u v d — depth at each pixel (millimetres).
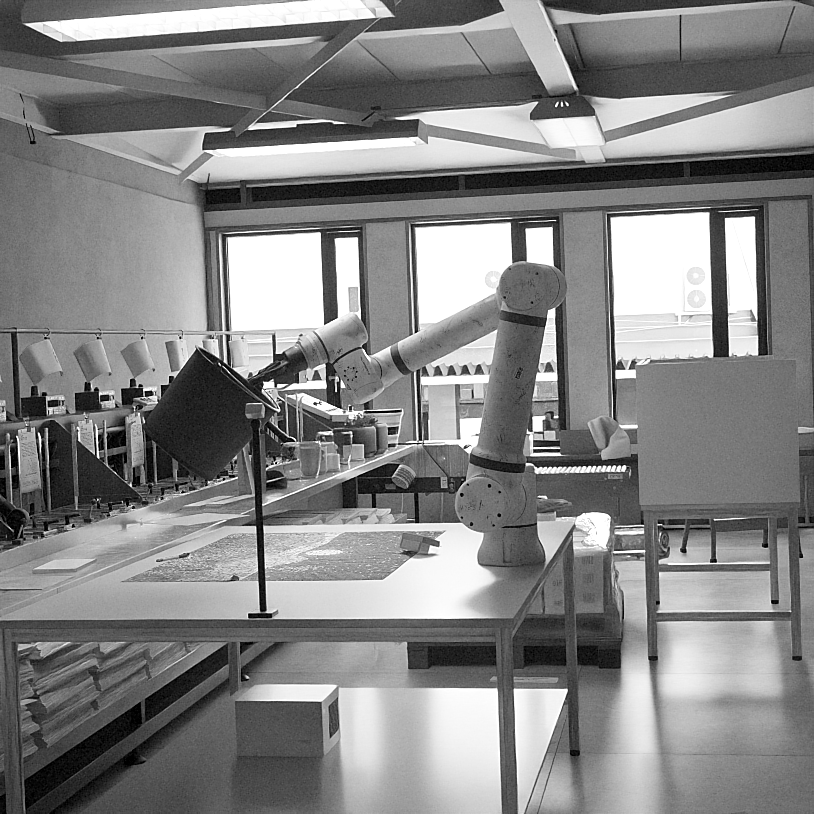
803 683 6365
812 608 8089
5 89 8629
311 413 10460
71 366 9549
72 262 9616
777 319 11548
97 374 7520
